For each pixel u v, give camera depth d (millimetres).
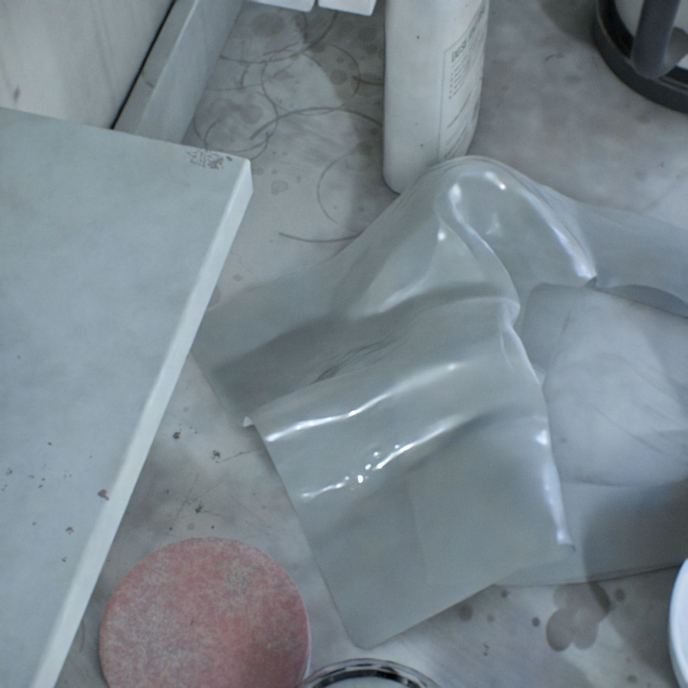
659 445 856
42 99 786
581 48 1035
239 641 704
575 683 777
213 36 1009
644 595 804
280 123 1001
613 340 898
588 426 864
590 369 886
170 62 929
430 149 914
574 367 887
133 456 412
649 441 858
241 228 951
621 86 1014
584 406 872
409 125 897
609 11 1036
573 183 967
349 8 457
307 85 1020
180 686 692
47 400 418
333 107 1008
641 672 780
